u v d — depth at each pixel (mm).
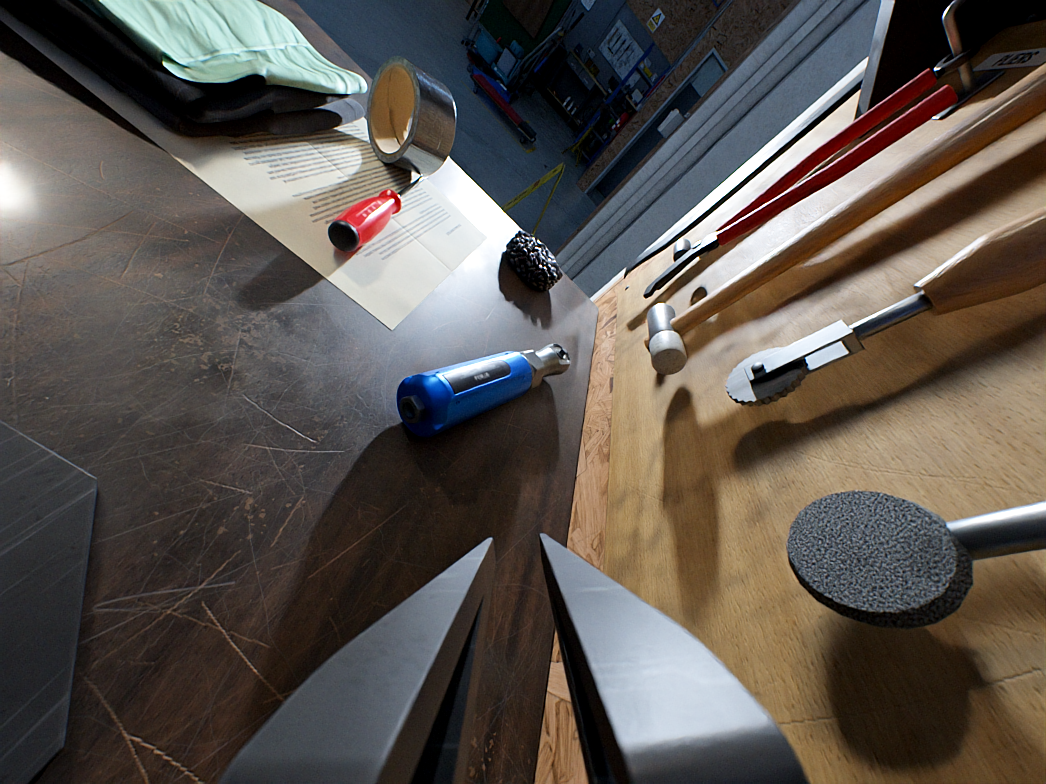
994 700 99
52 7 206
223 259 228
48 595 119
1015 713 95
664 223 1398
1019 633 103
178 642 138
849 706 118
